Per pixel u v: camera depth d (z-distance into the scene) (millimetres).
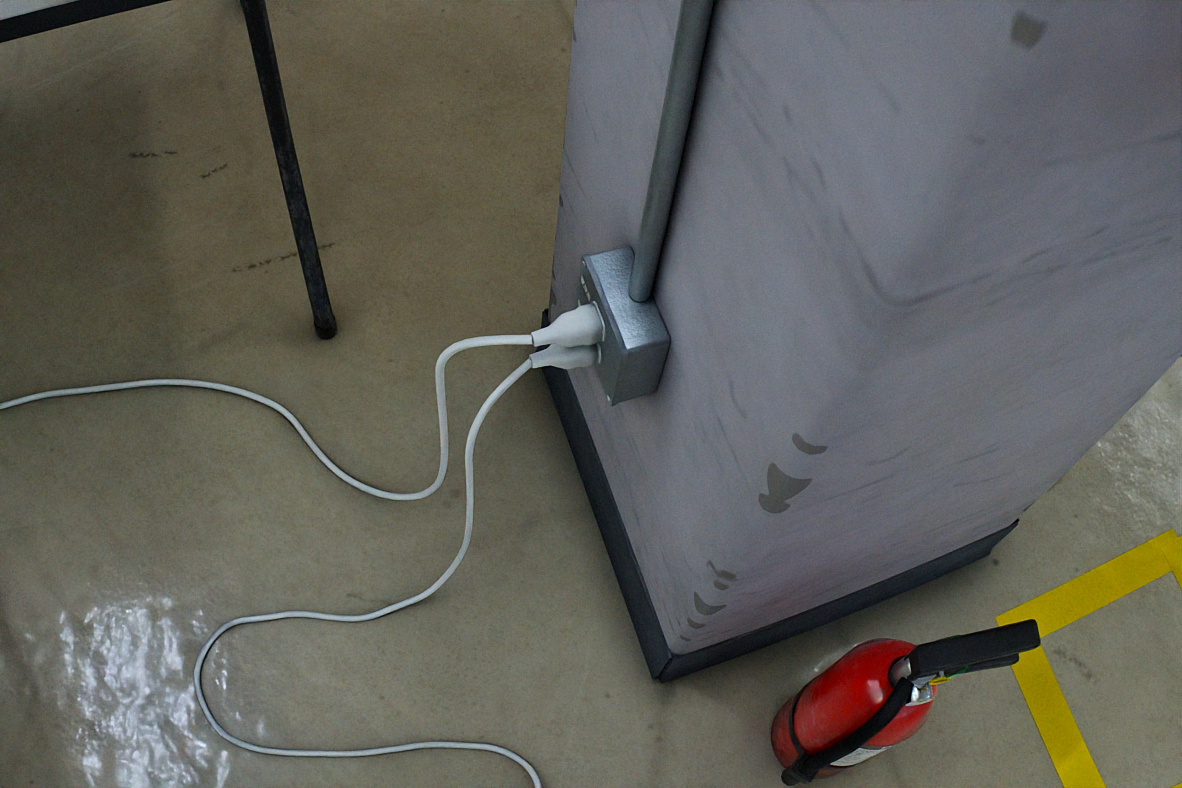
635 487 1126
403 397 1428
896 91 487
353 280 1535
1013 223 505
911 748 1116
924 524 982
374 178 1637
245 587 1280
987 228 499
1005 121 426
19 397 1437
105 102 1745
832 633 1212
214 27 1833
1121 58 415
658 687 1189
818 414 650
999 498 1018
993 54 407
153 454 1387
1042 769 1081
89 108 1739
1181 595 1187
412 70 1760
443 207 1603
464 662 1219
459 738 1164
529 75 1746
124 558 1302
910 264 514
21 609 1259
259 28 1215
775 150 633
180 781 1135
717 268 768
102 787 1128
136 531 1324
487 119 1696
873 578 1119
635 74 848
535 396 1422
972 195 467
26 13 914
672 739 1151
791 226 633
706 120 728
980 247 514
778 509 766
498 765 1144
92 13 936
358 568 1292
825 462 706
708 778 1119
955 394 685
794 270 642
